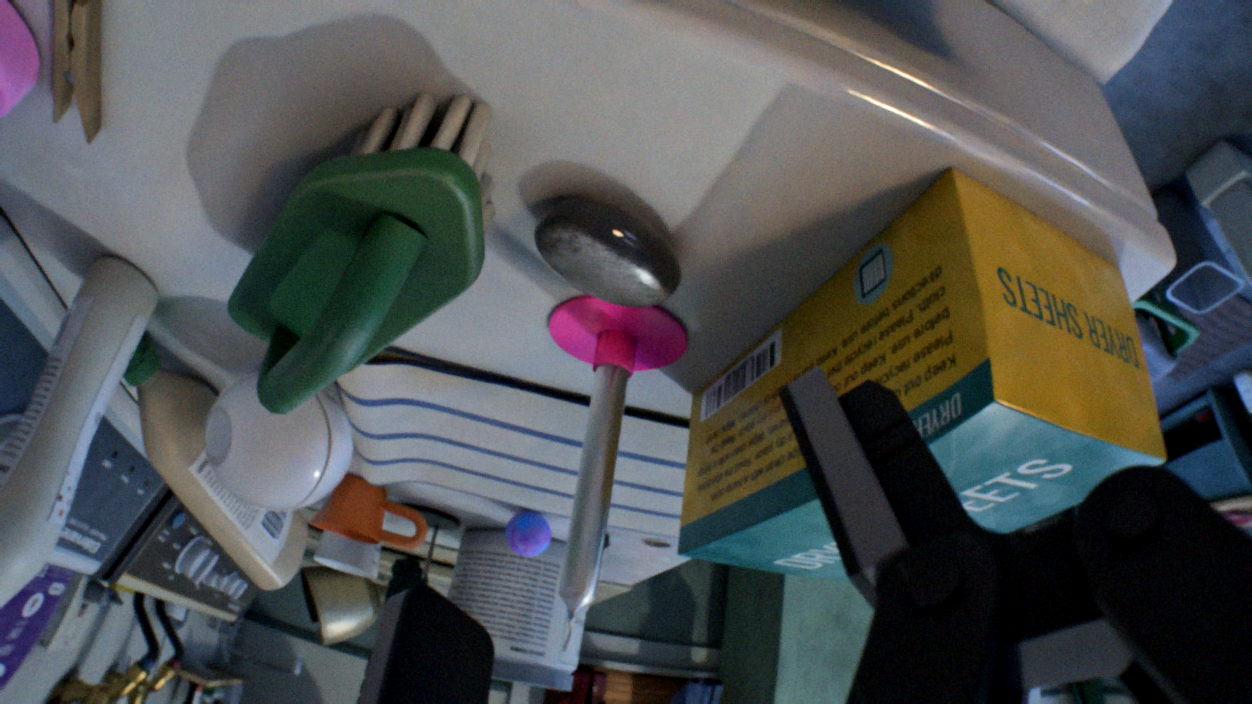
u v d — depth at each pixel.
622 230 0.199
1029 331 0.150
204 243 0.263
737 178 0.193
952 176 0.173
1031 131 0.187
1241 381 1.767
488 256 0.241
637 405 0.324
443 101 0.184
